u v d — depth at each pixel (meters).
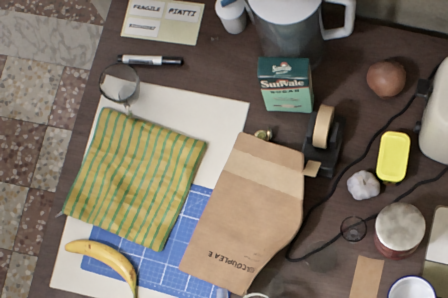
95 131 1.460
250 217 1.445
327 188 1.458
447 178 1.460
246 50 1.487
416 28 1.557
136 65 1.484
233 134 1.468
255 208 1.445
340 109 1.474
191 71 1.482
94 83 1.480
